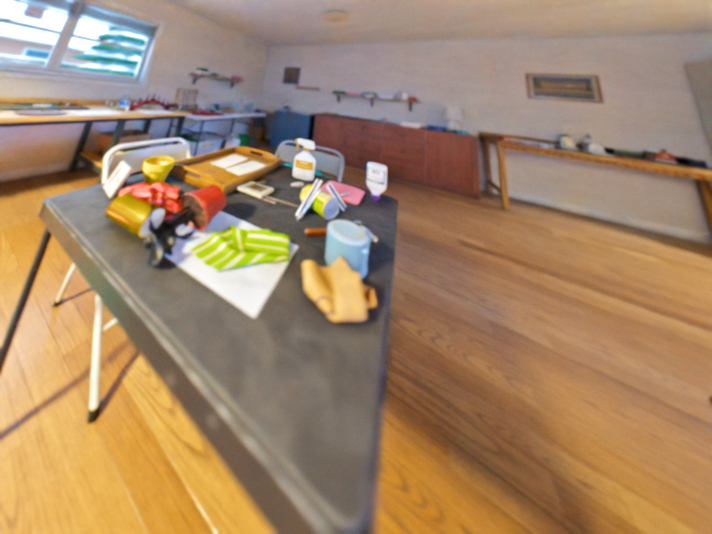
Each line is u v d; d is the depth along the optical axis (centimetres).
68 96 206.0
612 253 162.4
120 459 53.0
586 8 201.9
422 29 299.2
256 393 26.8
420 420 65.0
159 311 35.1
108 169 92.8
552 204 238.3
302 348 32.1
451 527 48.8
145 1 265.0
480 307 105.2
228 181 85.3
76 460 52.2
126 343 76.3
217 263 45.1
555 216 216.1
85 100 214.7
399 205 204.5
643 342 96.3
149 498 48.5
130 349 74.7
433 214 193.8
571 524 50.7
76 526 44.6
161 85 284.4
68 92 205.9
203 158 106.0
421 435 62.0
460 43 323.5
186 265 44.5
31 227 126.9
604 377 81.2
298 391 27.4
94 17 224.1
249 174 87.5
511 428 65.3
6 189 163.1
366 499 20.4
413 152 277.3
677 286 134.2
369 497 20.6
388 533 47.3
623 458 61.7
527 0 198.8
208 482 51.2
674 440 66.4
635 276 139.4
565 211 231.1
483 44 309.7
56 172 198.6
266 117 449.7
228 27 389.1
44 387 63.7
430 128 279.3
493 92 289.5
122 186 74.1
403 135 285.3
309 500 20.2
